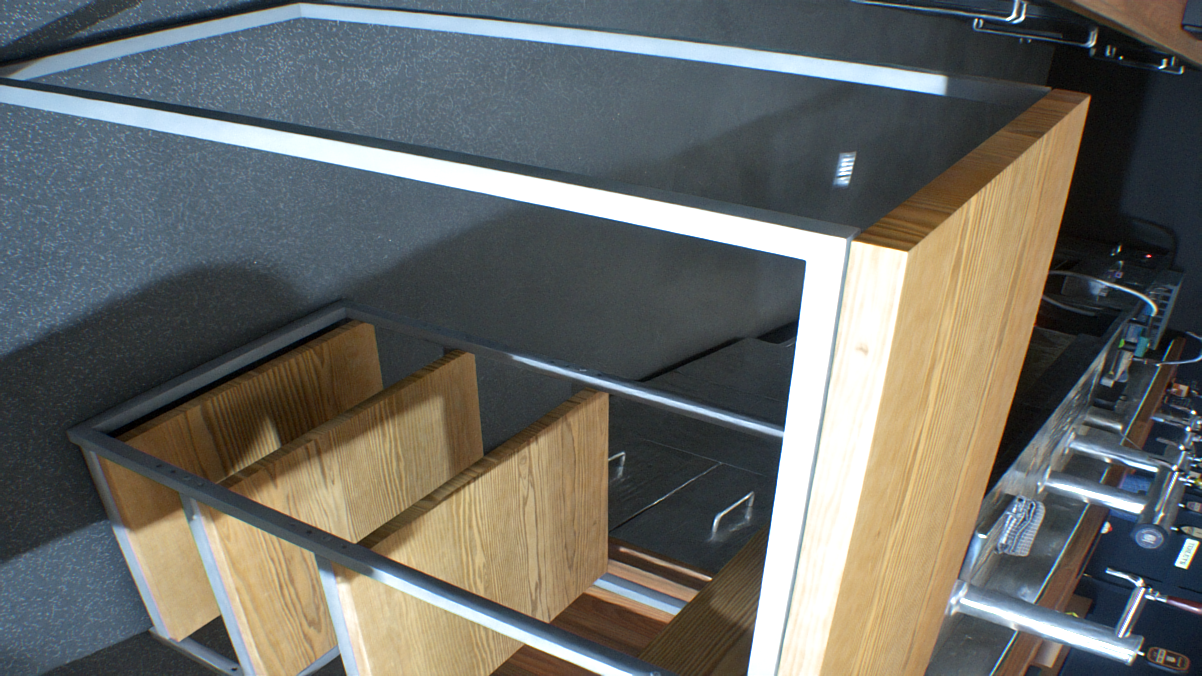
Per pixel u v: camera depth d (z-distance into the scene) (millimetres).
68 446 1366
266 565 1381
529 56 1875
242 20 1322
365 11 1337
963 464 1050
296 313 1635
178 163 1357
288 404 1595
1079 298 4089
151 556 1467
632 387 1455
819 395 696
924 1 2225
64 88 981
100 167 1264
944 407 859
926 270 656
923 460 865
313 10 1381
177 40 1255
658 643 1045
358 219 1674
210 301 1486
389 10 1317
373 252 1730
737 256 2922
